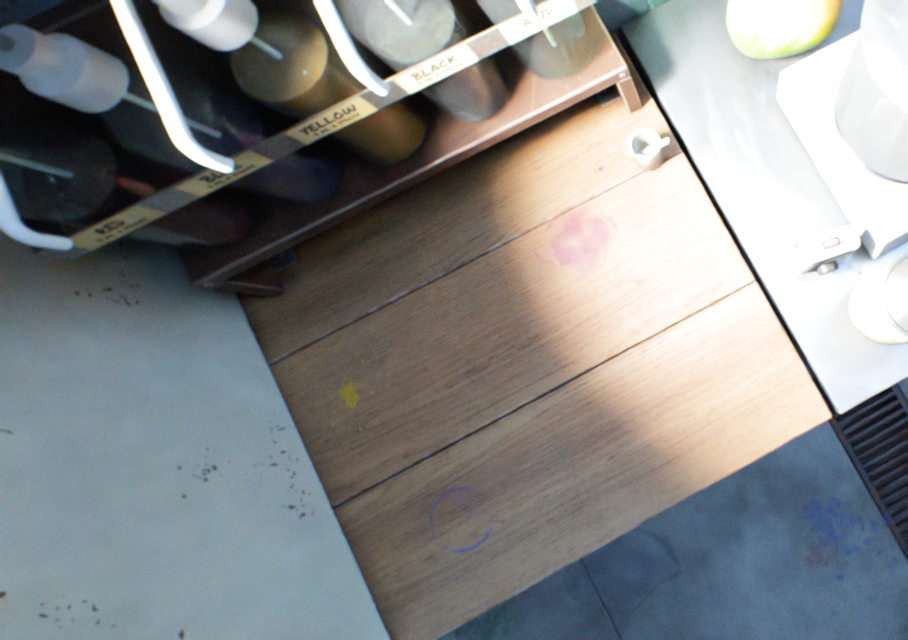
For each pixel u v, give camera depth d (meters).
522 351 0.644
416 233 0.662
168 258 0.588
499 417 0.635
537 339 0.645
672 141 0.677
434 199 0.667
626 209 0.665
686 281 0.654
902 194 0.590
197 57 0.442
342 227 0.663
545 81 0.580
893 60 0.440
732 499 1.488
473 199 0.667
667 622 1.448
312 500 0.600
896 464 1.655
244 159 0.446
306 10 0.451
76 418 0.434
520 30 0.468
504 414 0.635
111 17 0.385
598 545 0.616
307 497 0.596
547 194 0.668
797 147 0.674
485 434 0.632
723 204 0.665
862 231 0.627
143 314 0.530
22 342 0.427
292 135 0.448
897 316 0.505
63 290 0.474
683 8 0.697
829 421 1.531
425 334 0.646
